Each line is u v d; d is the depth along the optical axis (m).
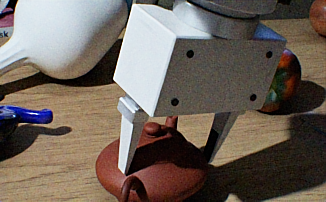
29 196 0.555
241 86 0.498
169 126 0.561
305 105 0.748
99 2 0.746
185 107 0.473
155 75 0.451
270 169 0.610
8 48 0.735
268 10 0.453
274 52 0.500
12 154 0.623
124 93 0.767
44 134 0.664
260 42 0.484
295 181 0.590
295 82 0.698
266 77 0.511
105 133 0.671
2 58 0.729
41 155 0.623
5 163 0.606
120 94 0.764
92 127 0.682
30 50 0.736
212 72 0.470
